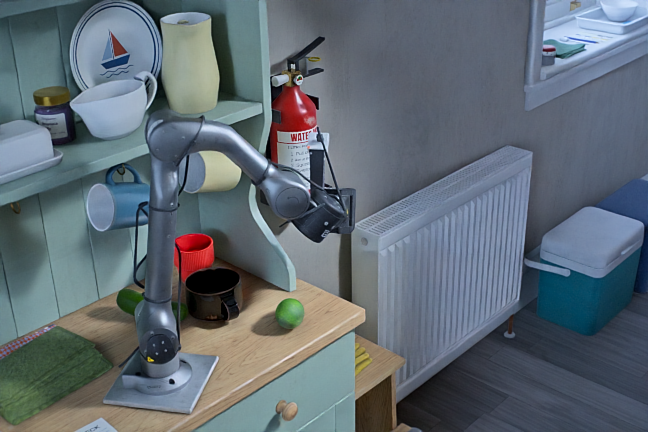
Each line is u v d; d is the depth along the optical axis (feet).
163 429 4.692
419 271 8.261
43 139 4.555
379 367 7.528
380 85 7.720
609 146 11.852
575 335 10.493
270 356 5.286
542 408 9.271
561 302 10.542
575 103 10.701
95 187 5.007
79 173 4.631
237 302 5.658
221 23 5.511
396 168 8.262
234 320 5.654
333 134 7.433
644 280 11.172
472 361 10.067
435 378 9.791
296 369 5.455
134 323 5.642
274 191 4.644
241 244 6.156
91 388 5.027
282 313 5.427
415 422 9.115
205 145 4.440
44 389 4.959
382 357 7.660
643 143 12.756
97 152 4.798
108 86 5.061
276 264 5.954
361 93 7.555
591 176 11.684
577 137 11.016
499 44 8.999
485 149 9.392
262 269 6.084
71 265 5.658
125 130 4.936
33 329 5.576
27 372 5.026
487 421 9.102
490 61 8.963
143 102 4.984
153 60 5.585
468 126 9.003
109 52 5.366
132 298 5.616
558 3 11.602
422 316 8.577
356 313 5.703
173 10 5.681
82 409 4.854
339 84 7.305
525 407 9.293
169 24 5.095
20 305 5.451
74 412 4.831
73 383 5.027
